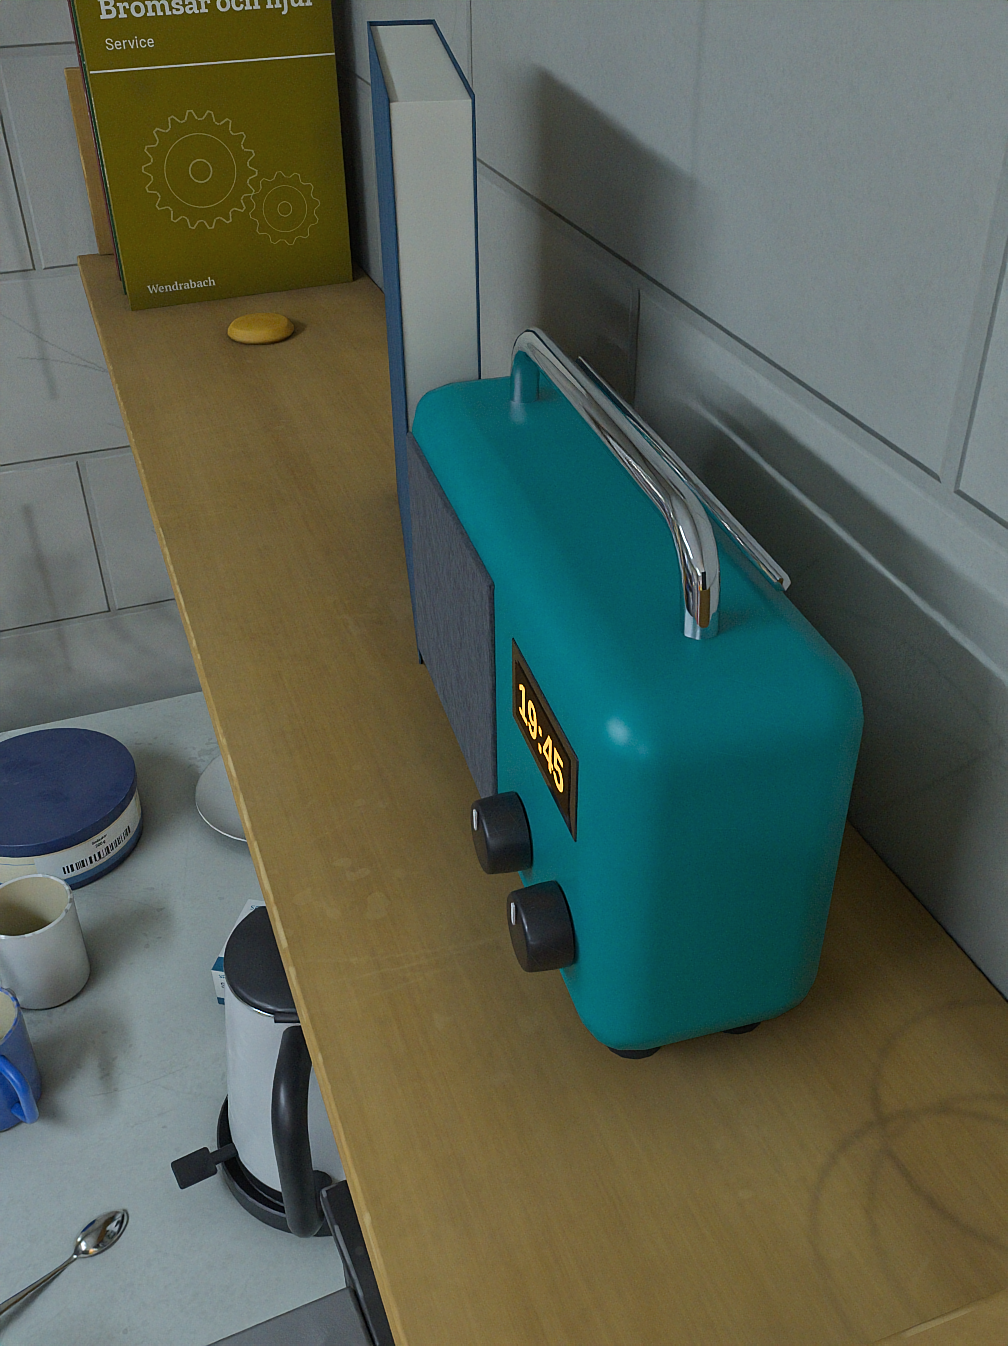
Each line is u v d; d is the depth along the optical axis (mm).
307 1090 846
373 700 612
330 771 568
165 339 1010
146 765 1438
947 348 419
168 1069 1099
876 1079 432
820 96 456
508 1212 393
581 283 694
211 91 999
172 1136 1044
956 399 420
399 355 563
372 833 535
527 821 442
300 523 758
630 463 393
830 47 445
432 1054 442
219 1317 921
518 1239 386
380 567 715
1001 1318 204
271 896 505
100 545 1461
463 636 487
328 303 1076
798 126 473
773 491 545
